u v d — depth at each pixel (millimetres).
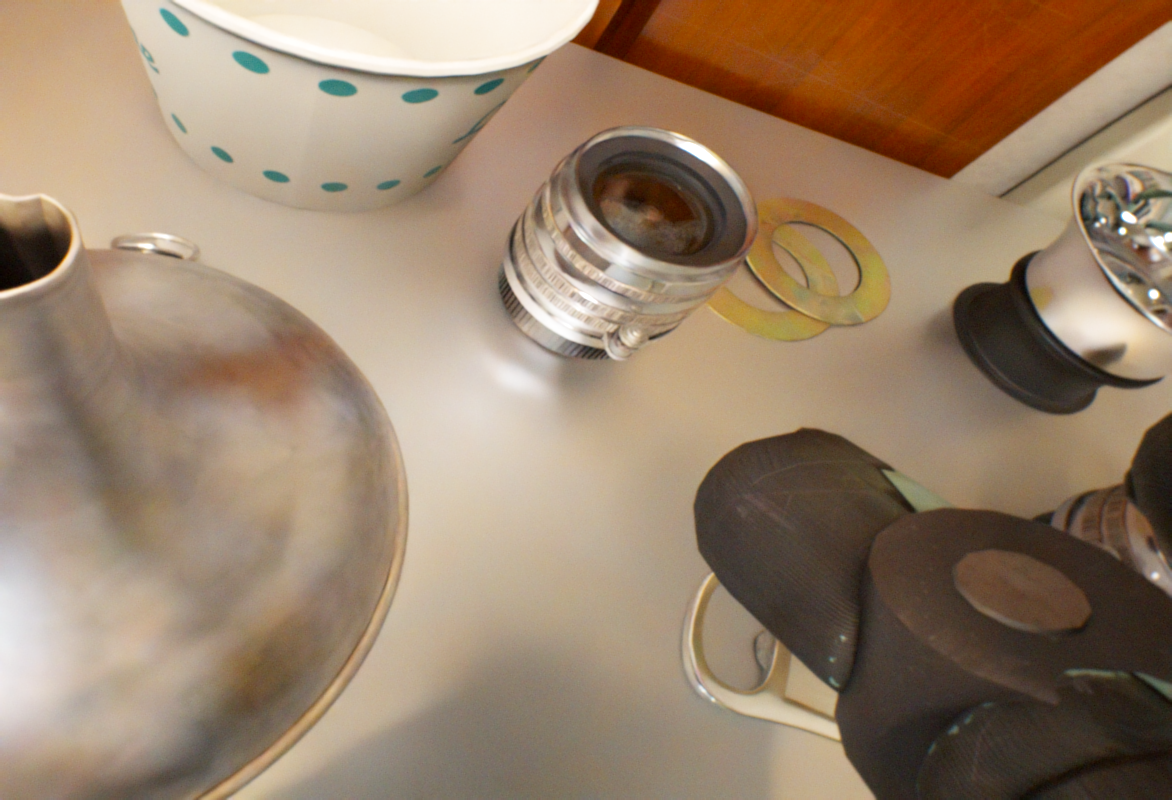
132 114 201
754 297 231
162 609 110
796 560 85
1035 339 230
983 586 74
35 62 201
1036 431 235
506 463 179
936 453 218
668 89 274
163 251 165
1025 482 222
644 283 165
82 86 201
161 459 107
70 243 76
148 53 167
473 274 205
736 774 157
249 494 120
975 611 71
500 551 168
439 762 143
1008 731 64
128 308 129
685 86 277
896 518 84
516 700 153
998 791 63
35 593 102
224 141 177
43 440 90
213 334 133
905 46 260
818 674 84
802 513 87
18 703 103
